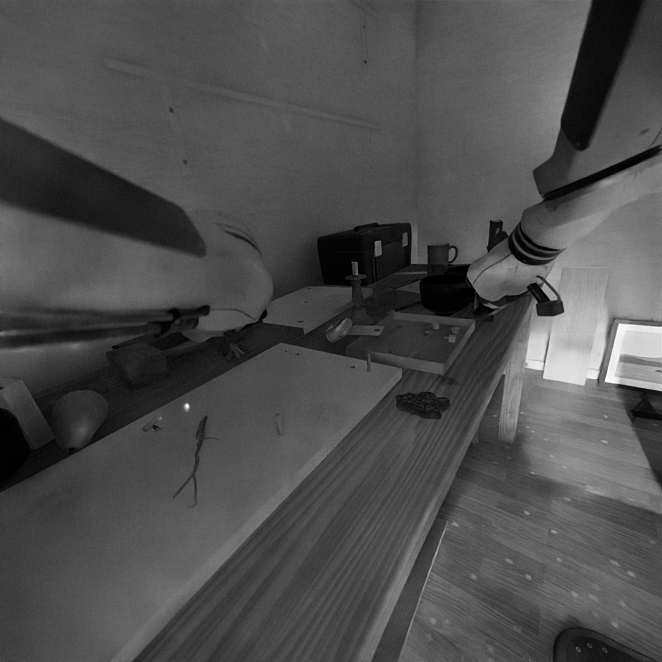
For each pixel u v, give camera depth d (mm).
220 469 357
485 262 411
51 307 117
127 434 438
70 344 683
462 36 1546
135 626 226
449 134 1723
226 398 498
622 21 166
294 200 1143
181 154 807
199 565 259
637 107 199
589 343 1644
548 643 779
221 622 237
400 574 256
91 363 719
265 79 971
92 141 664
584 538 988
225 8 845
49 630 231
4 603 252
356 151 1392
